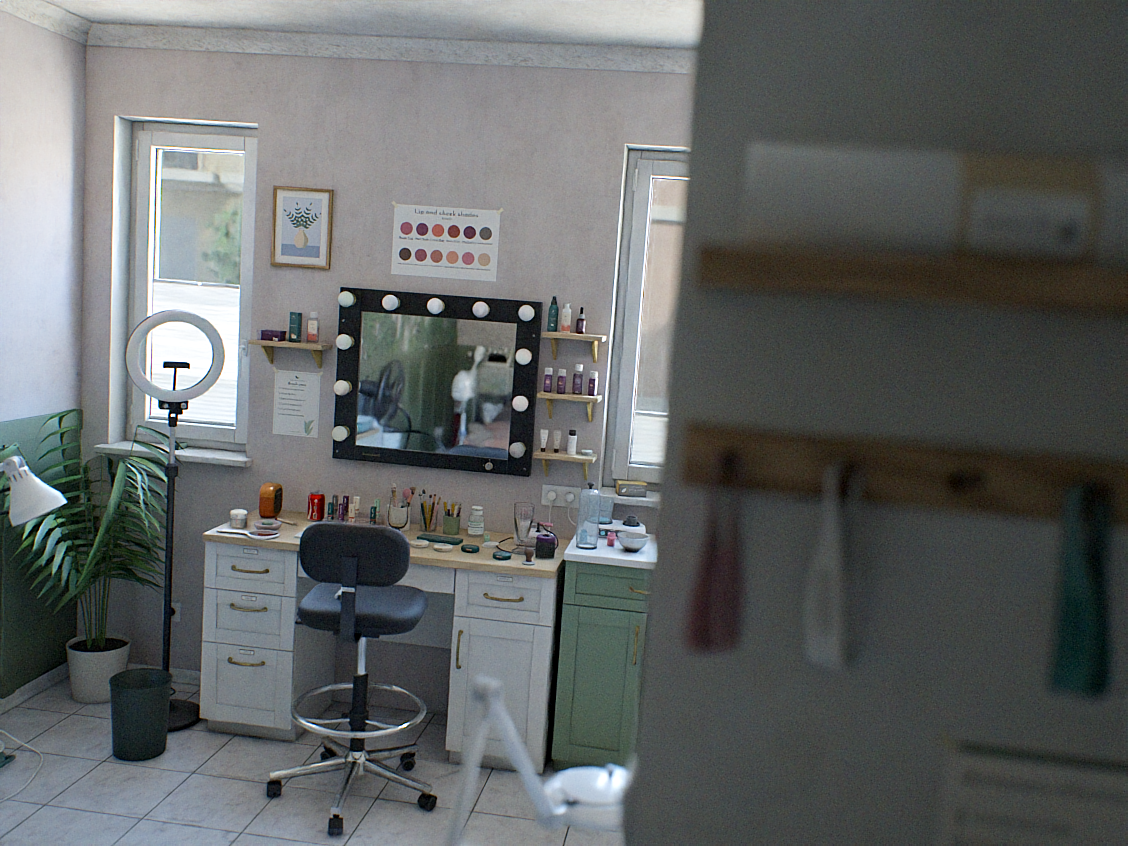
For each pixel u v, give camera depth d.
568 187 4.062
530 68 4.032
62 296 4.250
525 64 4.024
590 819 1.801
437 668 4.353
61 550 4.009
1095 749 1.138
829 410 1.136
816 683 1.171
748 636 1.176
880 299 1.082
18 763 3.693
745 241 1.006
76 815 3.377
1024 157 0.987
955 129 1.088
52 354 4.219
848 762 1.176
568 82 4.018
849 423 1.135
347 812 3.516
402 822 3.477
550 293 4.117
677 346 1.151
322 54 4.126
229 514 4.404
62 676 4.449
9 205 3.891
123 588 4.507
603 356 4.116
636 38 3.787
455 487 4.257
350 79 4.132
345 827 3.420
